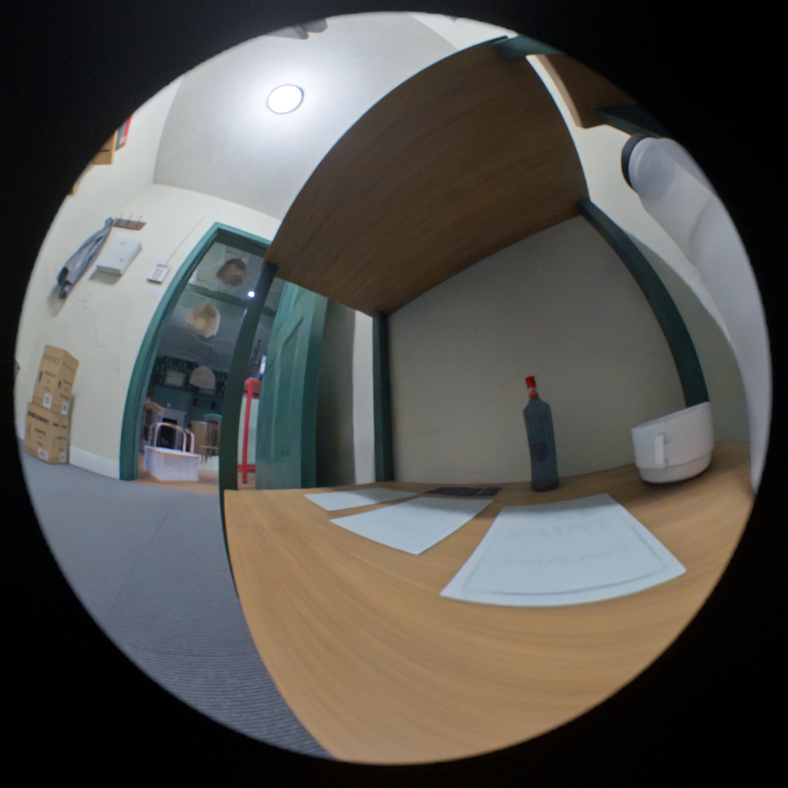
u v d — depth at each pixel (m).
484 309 0.424
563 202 0.229
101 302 0.367
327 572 0.085
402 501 0.271
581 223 0.244
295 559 0.094
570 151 0.113
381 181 0.255
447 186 0.261
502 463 0.341
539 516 0.128
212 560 0.260
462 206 0.301
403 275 0.498
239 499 0.213
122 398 0.530
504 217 0.309
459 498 0.256
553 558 0.065
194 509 0.526
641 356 0.178
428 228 0.360
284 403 0.714
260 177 1.034
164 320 0.816
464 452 0.404
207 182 0.818
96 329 0.361
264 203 1.326
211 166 0.681
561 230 0.284
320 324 0.652
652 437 0.081
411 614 0.052
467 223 0.340
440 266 0.467
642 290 0.159
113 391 0.480
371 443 0.620
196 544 0.295
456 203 0.296
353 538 0.140
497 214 0.306
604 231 0.186
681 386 0.109
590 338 0.253
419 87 0.077
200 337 3.755
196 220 0.914
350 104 0.549
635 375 0.187
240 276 2.165
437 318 0.521
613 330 0.220
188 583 0.147
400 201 0.298
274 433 0.799
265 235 1.441
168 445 3.445
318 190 0.257
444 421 0.454
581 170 0.139
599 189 0.181
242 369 0.324
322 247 0.391
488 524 0.144
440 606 0.055
